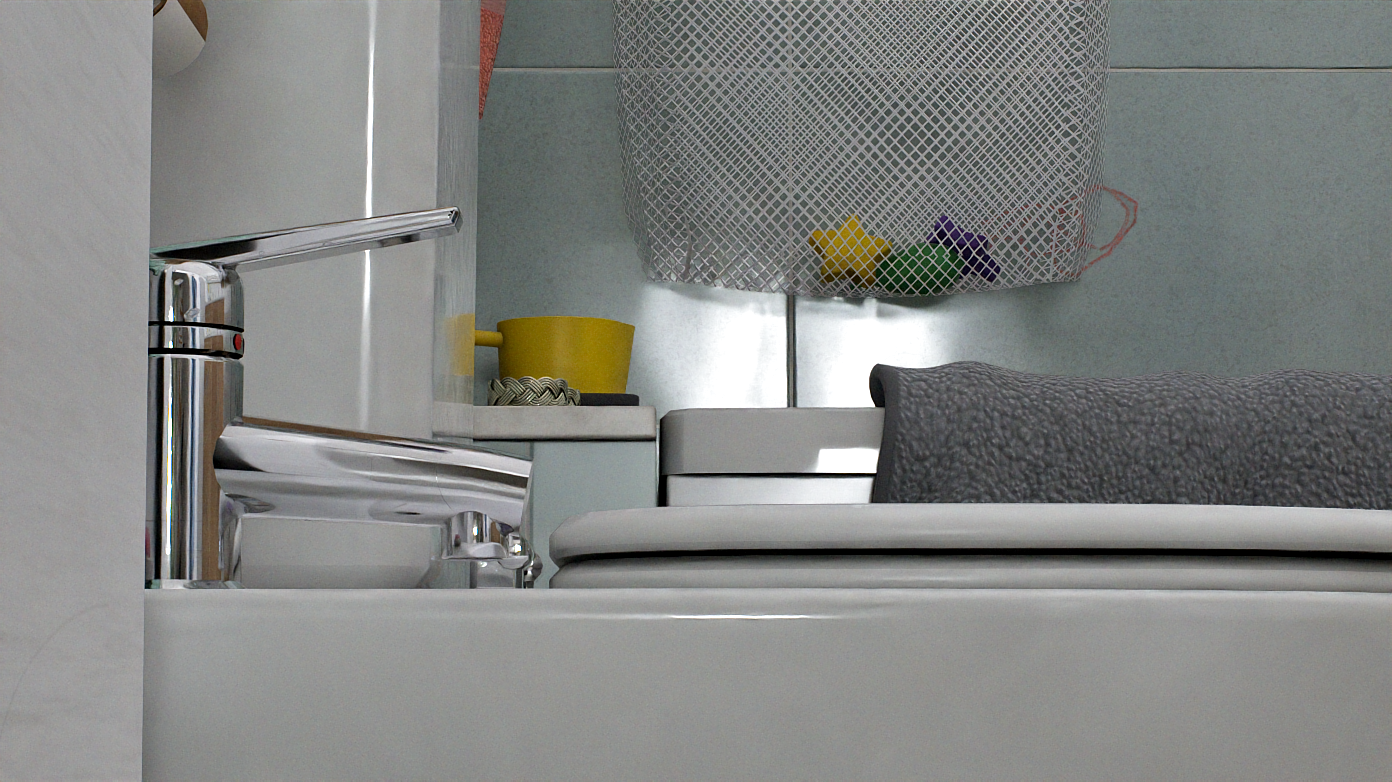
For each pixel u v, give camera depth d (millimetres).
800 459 1962
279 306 1391
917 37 2720
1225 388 1967
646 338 2693
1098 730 828
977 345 2696
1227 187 2712
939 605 820
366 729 815
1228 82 2721
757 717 816
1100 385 1973
